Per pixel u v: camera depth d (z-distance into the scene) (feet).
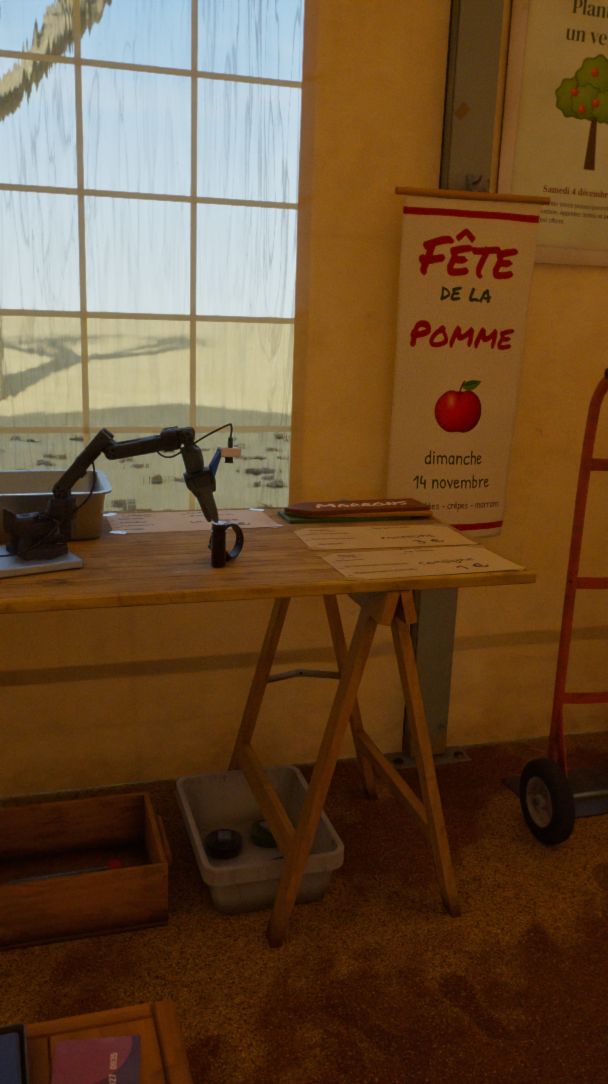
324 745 5.939
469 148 7.388
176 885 6.709
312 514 6.850
